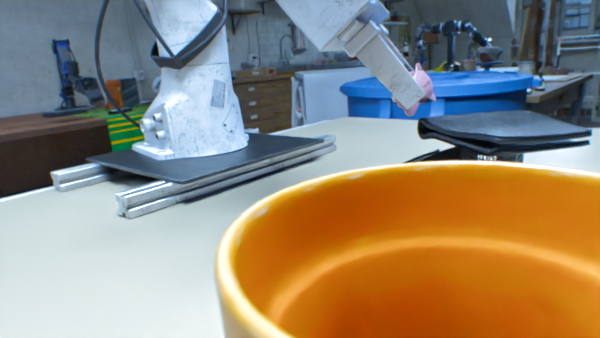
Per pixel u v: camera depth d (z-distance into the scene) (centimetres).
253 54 399.3
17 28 262.2
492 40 612.6
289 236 15.8
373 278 18.1
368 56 36.3
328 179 17.3
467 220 18.2
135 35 317.5
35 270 40.4
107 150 312.9
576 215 15.7
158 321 30.9
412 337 18.7
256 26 402.8
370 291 18.1
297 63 449.8
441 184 18.2
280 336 7.5
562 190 16.0
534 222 16.8
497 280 17.6
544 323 16.5
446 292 18.4
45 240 47.6
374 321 18.2
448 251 18.3
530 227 17.0
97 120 208.8
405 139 88.5
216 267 10.4
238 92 323.3
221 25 66.2
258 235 14.0
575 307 15.5
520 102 142.9
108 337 29.5
